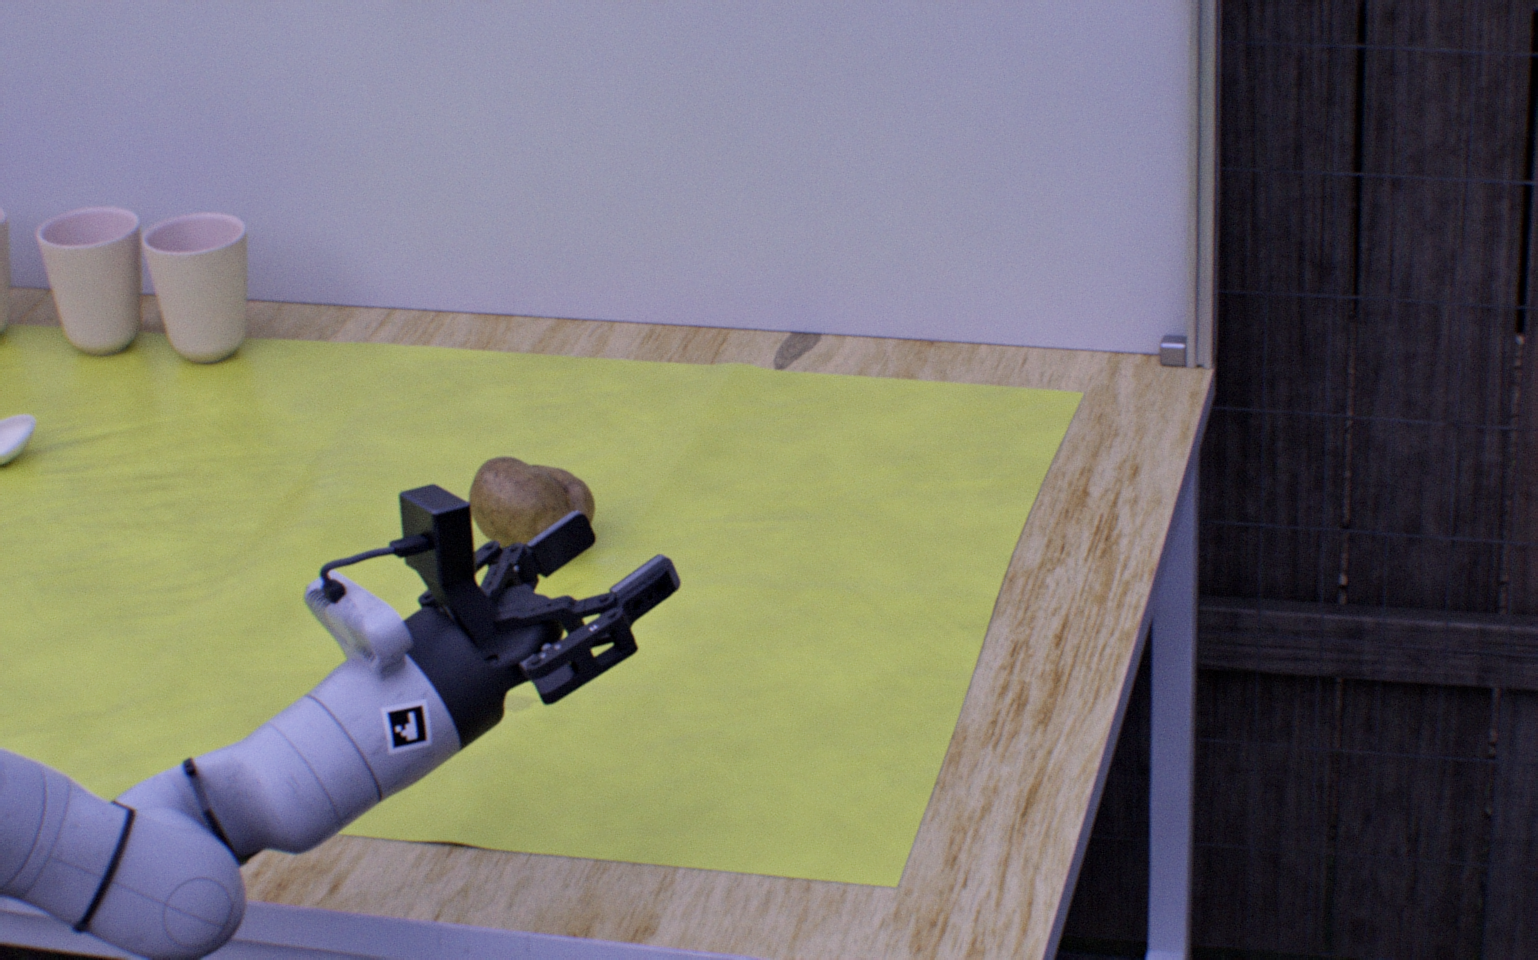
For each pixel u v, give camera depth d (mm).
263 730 1662
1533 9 2466
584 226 2442
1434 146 2467
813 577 2091
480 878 1797
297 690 1990
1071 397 2315
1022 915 1741
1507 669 2560
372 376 2400
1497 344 2530
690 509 2184
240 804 1659
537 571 1782
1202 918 2839
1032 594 2060
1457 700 2684
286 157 2476
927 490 2195
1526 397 2546
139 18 2452
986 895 1760
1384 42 2438
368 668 1670
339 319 2502
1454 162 2469
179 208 2521
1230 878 2813
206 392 2390
